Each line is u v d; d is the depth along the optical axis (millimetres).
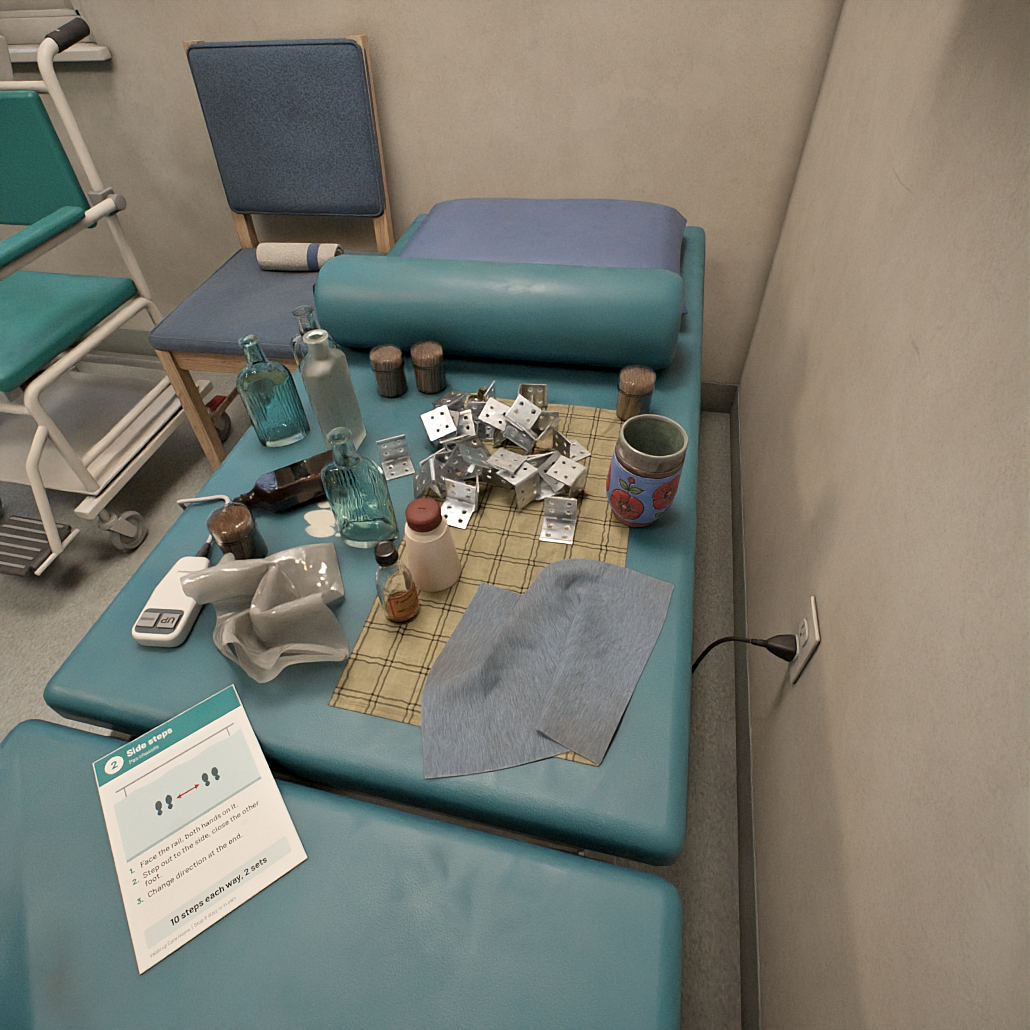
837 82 1095
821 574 817
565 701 607
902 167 730
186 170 1683
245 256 1616
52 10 1520
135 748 609
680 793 556
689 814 1074
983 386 492
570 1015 452
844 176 968
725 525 1518
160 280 1973
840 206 968
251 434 943
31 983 484
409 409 963
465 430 868
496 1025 450
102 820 566
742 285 1541
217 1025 460
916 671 535
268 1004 467
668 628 668
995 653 430
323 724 617
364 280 976
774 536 1095
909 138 720
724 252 1496
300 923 501
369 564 754
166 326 1389
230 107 1431
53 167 1298
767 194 1385
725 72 1247
